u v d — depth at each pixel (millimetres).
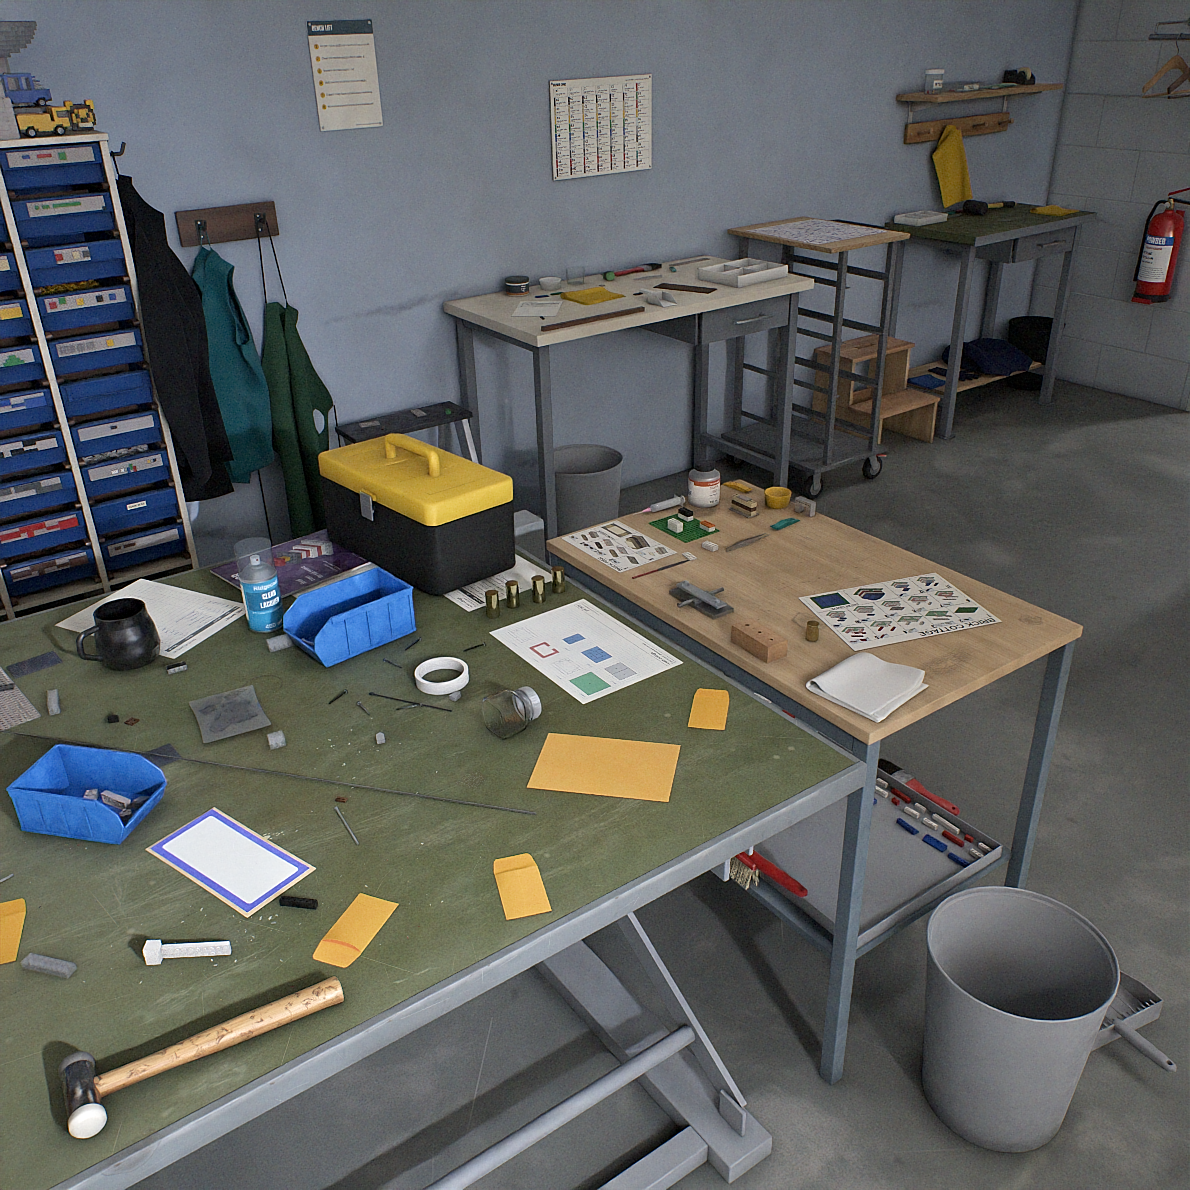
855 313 5135
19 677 1925
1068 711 3165
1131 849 2652
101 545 3109
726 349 4752
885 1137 2000
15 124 2634
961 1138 1996
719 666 1993
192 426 3125
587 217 4107
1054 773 2916
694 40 4094
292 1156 1997
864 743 1737
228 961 1336
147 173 3201
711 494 2485
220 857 1498
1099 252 5500
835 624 2013
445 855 1492
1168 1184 1913
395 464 2242
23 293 2760
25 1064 1214
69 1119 1120
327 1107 2083
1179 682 3284
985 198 5365
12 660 1977
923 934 2428
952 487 4625
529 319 3638
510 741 1720
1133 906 2488
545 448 3682
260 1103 1189
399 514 2130
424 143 3643
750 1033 2206
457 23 3561
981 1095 1912
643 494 4643
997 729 3096
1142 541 4126
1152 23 5003
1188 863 2606
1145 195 5241
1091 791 2847
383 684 1875
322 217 3538
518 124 3811
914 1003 2263
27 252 2733
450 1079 2130
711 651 1999
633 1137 2012
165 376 3027
